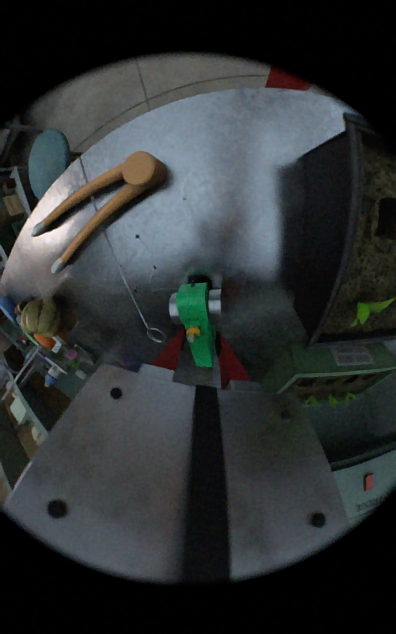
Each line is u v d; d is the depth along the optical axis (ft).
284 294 0.395
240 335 0.570
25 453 0.820
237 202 0.262
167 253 0.401
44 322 0.593
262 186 0.218
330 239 0.169
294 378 0.406
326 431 0.798
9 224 1.854
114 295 0.578
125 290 0.544
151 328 0.670
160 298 0.532
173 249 0.388
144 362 0.990
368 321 0.209
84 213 0.335
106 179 0.219
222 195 0.259
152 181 0.223
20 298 0.980
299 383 0.514
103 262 0.467
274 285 0.386
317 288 0.251
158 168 0.201
